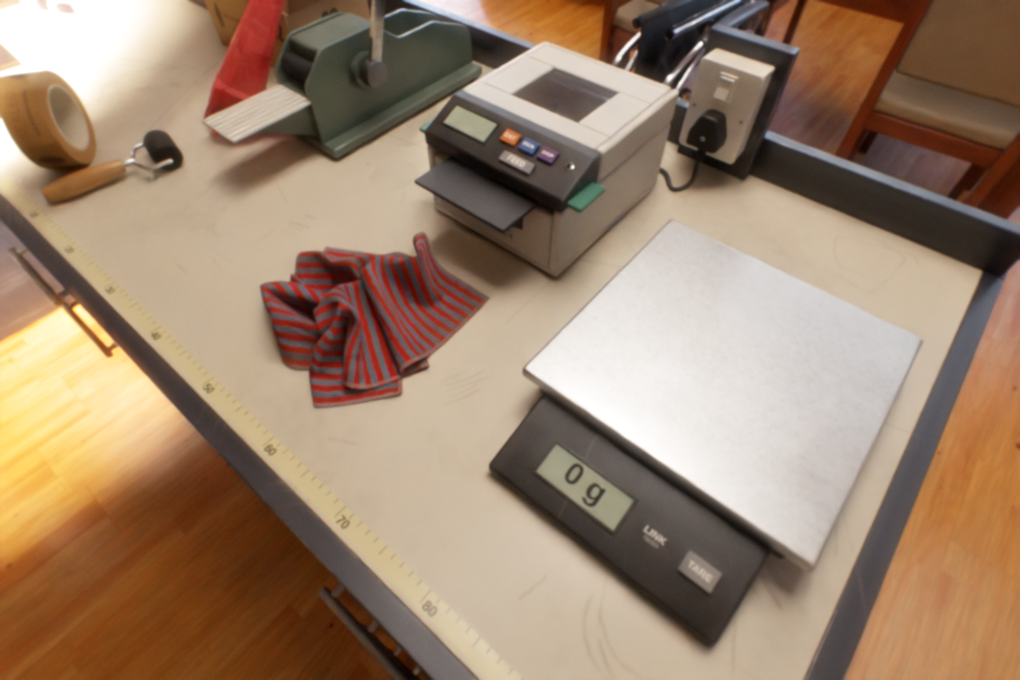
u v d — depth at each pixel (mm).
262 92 718
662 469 430
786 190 714
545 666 389
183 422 1529
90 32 1012
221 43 981
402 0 959
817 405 458
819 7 3151
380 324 555
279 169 750
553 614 409
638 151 611
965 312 586
